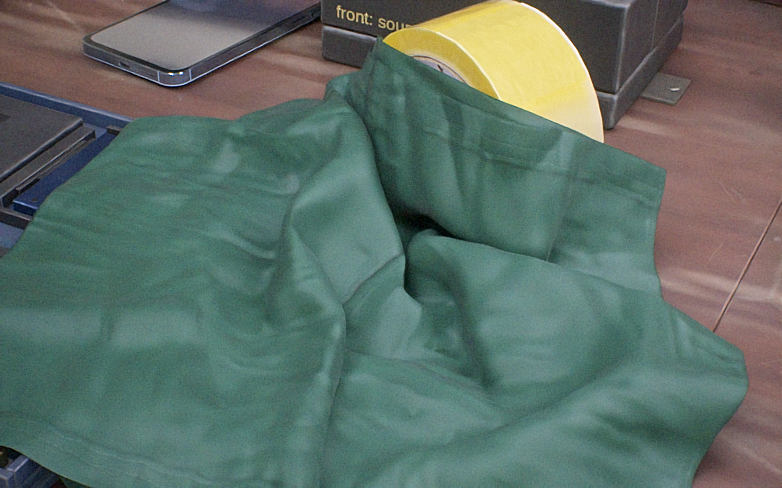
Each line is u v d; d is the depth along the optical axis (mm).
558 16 738
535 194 603
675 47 838
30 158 686
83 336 568
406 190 634
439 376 577
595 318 581
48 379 547
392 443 544
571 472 513
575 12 733
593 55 741
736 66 827
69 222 634
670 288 646
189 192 652
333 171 619
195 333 569
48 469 525
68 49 820
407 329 596
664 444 536
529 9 635
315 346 564
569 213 624
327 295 580
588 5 728
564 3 733
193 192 652
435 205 622
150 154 682
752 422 572
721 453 557
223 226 633
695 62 829
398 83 630
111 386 542
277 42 835
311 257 591
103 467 515
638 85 781
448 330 608
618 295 583
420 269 622
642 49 768
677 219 692
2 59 808
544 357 572
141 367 548
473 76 604
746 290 646
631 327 569
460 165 610
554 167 603
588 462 517
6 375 550
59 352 564
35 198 652
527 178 601
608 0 724
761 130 766
